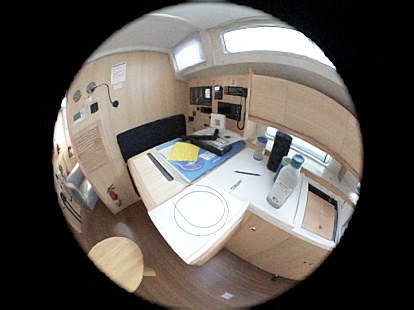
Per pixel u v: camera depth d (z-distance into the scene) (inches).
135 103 34.26
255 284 16.02
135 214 44.22
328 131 13.09
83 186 28.84
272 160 20.02
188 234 11.21
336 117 9.64
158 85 37.57
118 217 39.56
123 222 38.13
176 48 27.56
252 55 16.17
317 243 5.68
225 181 19.14
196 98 46.87
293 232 9.70
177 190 18.49
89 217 29.61
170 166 22.87
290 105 19.07
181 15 7.08
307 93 14.04
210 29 14.31
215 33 15.74
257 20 5.85
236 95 32.86
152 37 15.81
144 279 15.66
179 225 12.20
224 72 29.44
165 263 26.22
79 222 19.62
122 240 19.36
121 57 17.75
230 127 41.09
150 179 20.35
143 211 46.83
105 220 34.47
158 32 13.74
